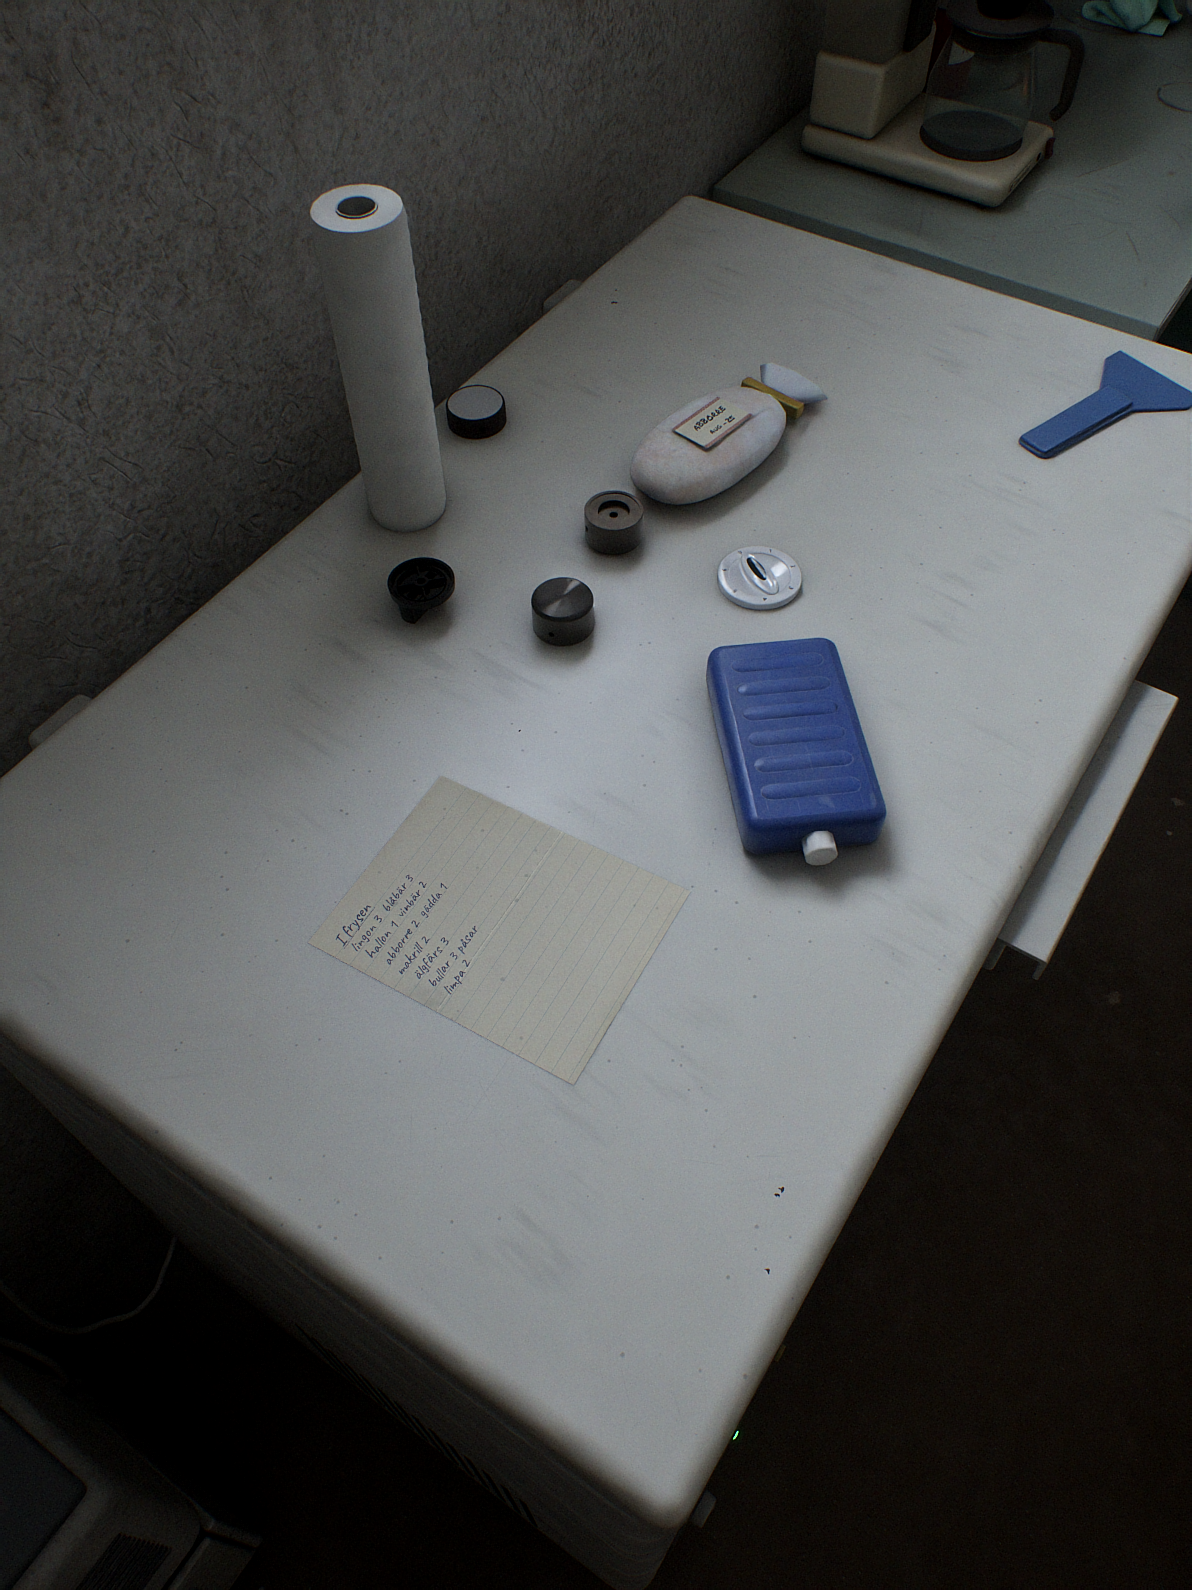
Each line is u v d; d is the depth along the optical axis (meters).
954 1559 1.275
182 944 0.747
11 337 0.798
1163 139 1.549
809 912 0.754
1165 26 1.716
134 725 0.851
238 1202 0.658
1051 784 0.809
